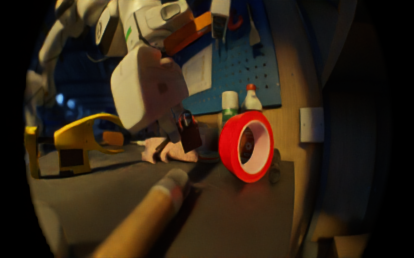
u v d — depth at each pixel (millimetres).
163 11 116
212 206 122
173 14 118
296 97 294
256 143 239
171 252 56
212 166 292
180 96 202
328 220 156
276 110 349
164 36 151
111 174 150
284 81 325
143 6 108
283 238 59
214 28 149
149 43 134
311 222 186
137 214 55
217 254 59
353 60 73
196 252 60
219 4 104
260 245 61
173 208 84
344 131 160
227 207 119
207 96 577
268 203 116
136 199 110
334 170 178
